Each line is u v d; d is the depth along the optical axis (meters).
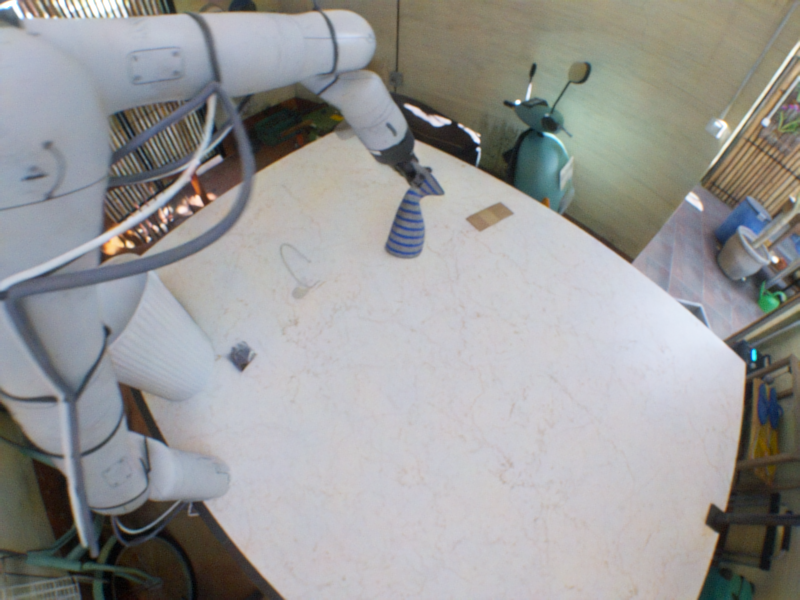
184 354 0.508
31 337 0.077
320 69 0.227
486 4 1.114
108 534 0.905
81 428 0.136
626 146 1.195
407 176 0.510
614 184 1.387
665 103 0.909
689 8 0.573
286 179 1.006
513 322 0.718
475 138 1.368
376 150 0.415
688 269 1.975
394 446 0.566
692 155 0.959
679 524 0.427
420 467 0.544
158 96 0.138
